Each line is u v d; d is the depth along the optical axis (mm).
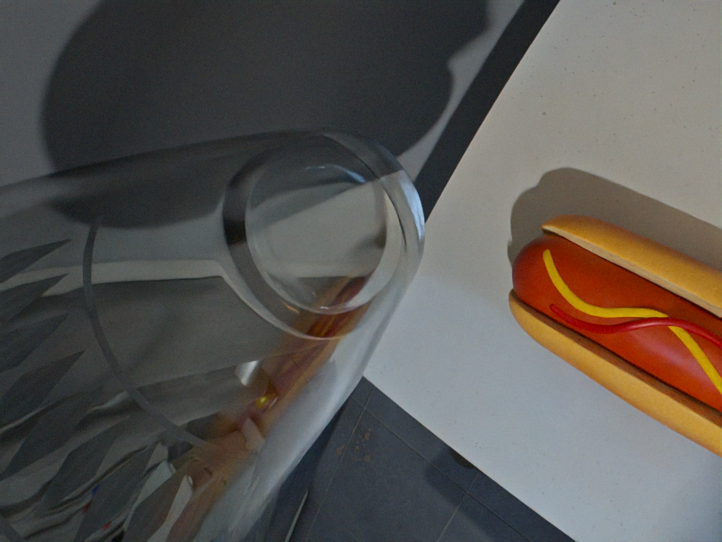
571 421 206
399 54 224
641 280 171
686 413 164
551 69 195
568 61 193
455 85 270
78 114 118
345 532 1314
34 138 109
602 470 204
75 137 121
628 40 187
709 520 196
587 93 193
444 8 227
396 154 266
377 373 225
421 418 222
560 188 199
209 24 140
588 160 195
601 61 190
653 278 167
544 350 206
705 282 161
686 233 189
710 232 187
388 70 225
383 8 198
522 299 178
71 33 102
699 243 188
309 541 1352
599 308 166
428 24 225
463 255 211
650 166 190
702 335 161
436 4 221
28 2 85
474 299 211
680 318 162
